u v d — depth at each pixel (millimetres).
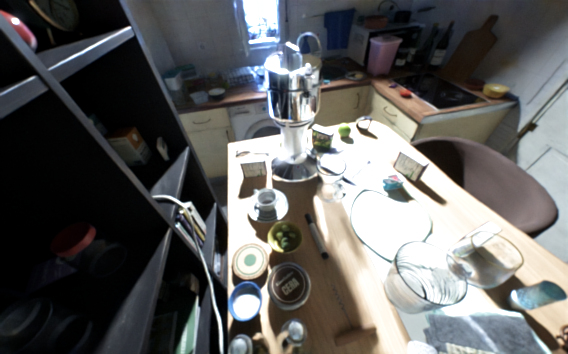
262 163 682
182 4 1562
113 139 605
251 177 725
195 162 795
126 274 426
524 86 1177
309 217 572
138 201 425
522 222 621
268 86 476
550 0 1024
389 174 684
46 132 298
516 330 328
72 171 350
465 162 846
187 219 711
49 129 295
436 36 1612
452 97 1296
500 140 1344
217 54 1830
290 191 666
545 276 441
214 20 1661
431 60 1579
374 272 473
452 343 343
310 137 868
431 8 1551
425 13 1709
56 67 275
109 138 604
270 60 498
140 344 341
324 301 440
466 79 1394
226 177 2168
